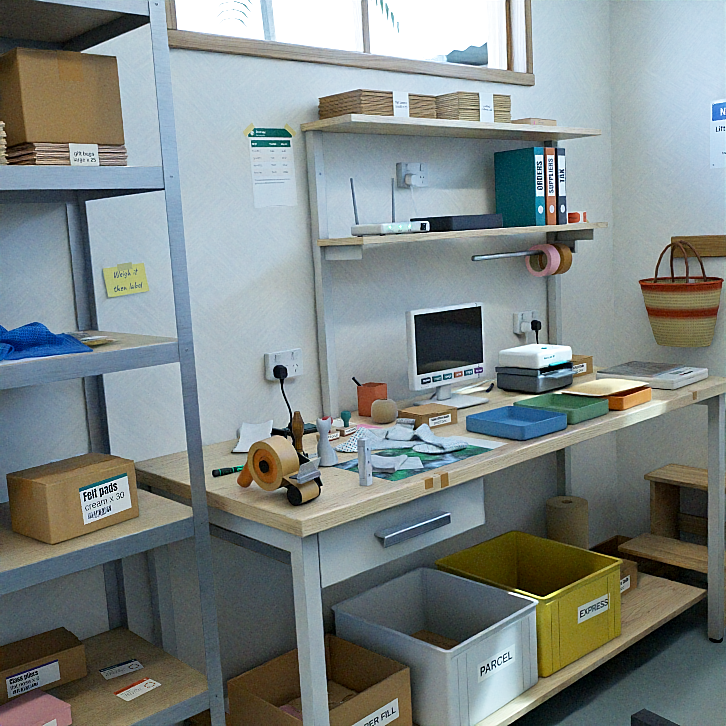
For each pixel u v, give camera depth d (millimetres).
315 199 2510
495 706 2361
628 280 3581
